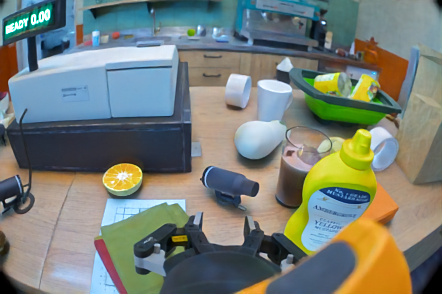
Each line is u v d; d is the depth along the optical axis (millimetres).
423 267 922
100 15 1955
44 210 305
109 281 229
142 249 149
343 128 635
